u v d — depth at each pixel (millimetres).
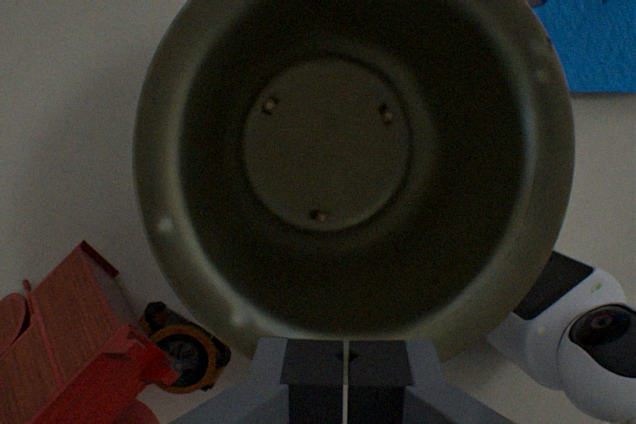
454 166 368
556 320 360
